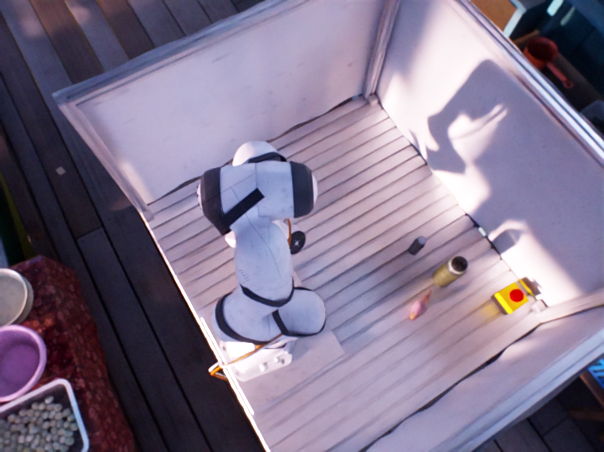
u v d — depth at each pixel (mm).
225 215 807
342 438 1271
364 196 1537
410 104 1494
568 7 1787
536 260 1326
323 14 1206
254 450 2066
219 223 816
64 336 1786
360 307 1403
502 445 2094
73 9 2959
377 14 1339
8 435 1633
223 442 2075
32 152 2581
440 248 1490
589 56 1987
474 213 1490
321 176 1561
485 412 766
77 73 2779
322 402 1303
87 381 1774
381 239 1484
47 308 1823
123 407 2136
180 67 1083
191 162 1458
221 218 809
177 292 2315
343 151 1597
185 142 1351
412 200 1545
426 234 1493
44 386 1653
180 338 2234
